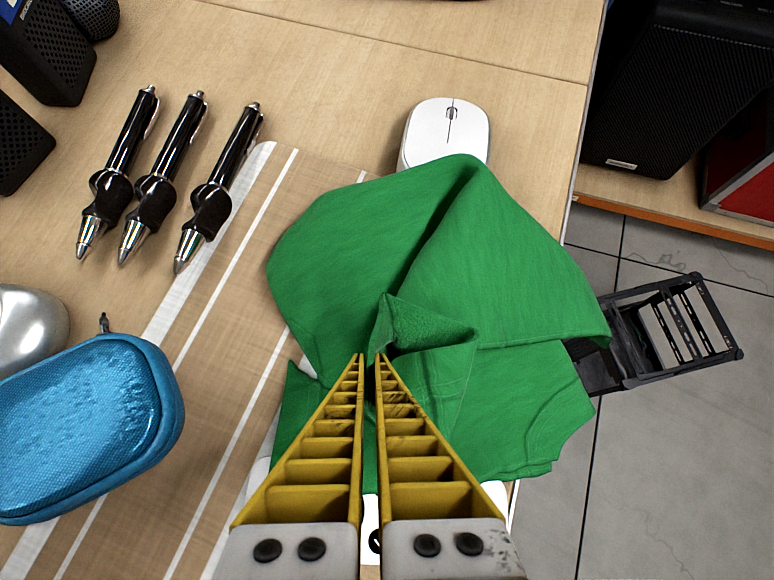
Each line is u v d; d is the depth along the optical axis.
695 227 1.188
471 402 0.232
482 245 0.225
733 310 1.201
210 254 0.277
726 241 1.273
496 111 0.318
